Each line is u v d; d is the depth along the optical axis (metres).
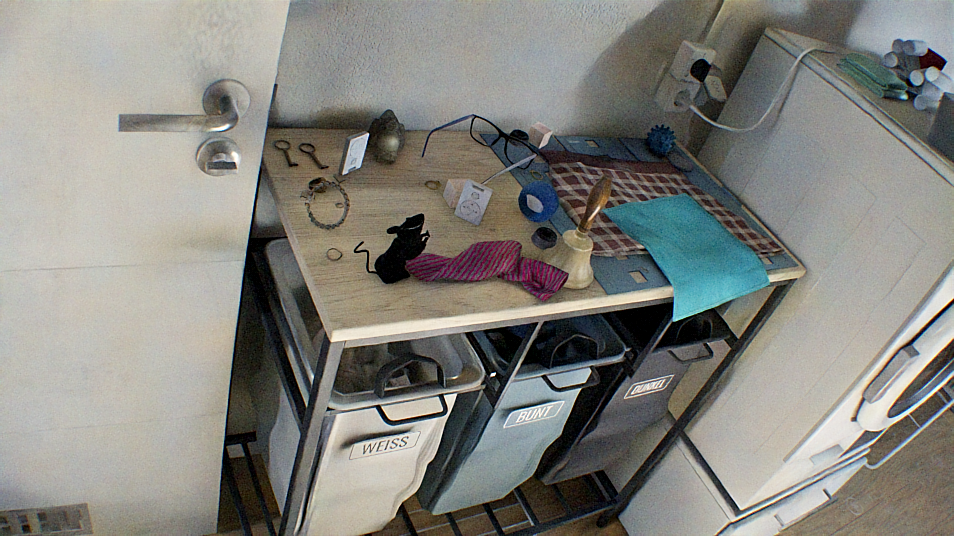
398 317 0.836
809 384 1.304
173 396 1.097
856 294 1.209
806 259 1.300
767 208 1.371
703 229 1.214
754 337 1.365
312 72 1.044
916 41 1.299
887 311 1.156
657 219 1.180
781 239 1.348
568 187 1.179
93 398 1.025
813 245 1.284
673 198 1.269
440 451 1.297
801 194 1.300
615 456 1.577
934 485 2.298
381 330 0.824
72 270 0.858
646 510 1.703
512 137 1.178
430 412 1.115
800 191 1.301
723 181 1.463
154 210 0.856
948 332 1.155
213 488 1.317
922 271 1.094
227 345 1.071
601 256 1.063
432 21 1.075
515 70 1.213
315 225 0.913
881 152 1.147
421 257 0.927
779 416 1.368
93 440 1.088
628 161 1.318
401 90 1.139
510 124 1.294
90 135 0.751
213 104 0.786
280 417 1.247
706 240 1.186
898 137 1.116
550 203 1.050
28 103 0.690
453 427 1.257
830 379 1.264
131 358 1.005
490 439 1.264
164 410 1.111
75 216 0.810
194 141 0.818
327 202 0.962
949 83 1.291
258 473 1.599
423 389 1.022
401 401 1.009
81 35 0.670
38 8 0.629
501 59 1.184
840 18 1.501
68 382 0.981
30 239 0.800
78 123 0.734
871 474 2.246
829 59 1.298
